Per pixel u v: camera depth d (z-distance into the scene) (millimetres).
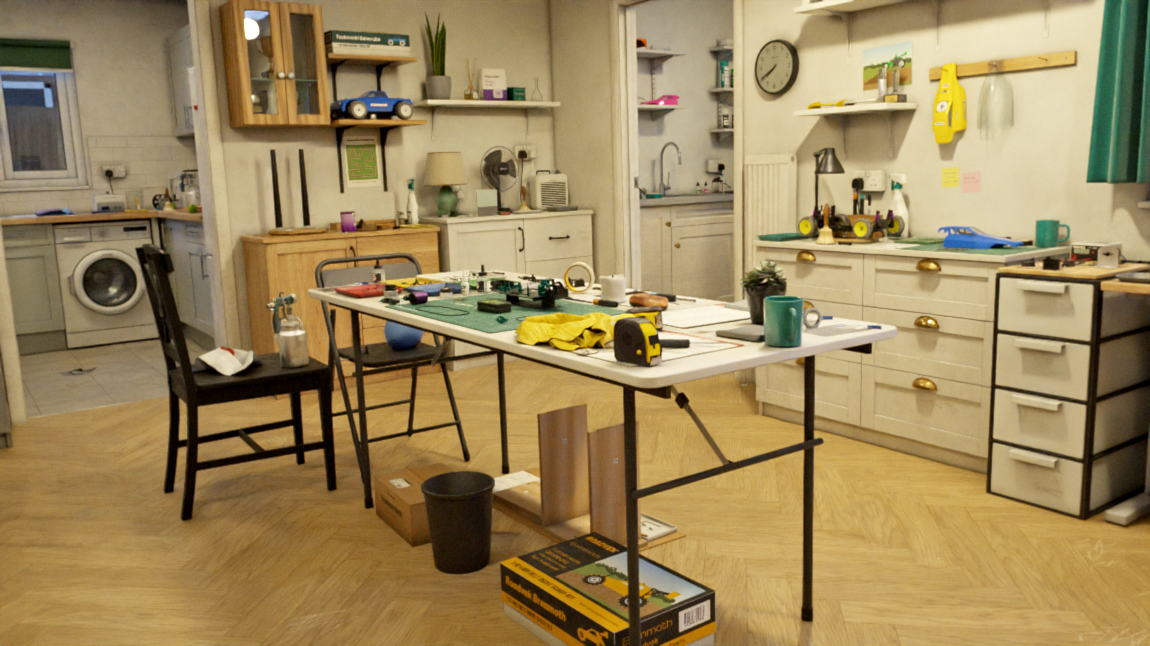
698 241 6013
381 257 3640
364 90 5120
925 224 3764
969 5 3496
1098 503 2870
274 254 4532
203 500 3226
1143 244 3097
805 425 2163
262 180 4854
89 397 4844
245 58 4486
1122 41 2912
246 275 4833
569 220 5497
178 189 6625
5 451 3903
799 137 4245
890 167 3867
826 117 4106
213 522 3015
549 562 2294
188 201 6412
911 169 3786
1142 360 2932
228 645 2215
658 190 6436
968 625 2197
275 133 4865
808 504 2191
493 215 5271
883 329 2017
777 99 4325
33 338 6139
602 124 5444
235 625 2313
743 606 2327
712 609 2113
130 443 3962
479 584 2499
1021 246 3335
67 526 3022
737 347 1871
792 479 3246
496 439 3847
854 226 3597
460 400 4525
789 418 3963
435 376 5078
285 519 3021
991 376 2986
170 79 6845
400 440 3877
